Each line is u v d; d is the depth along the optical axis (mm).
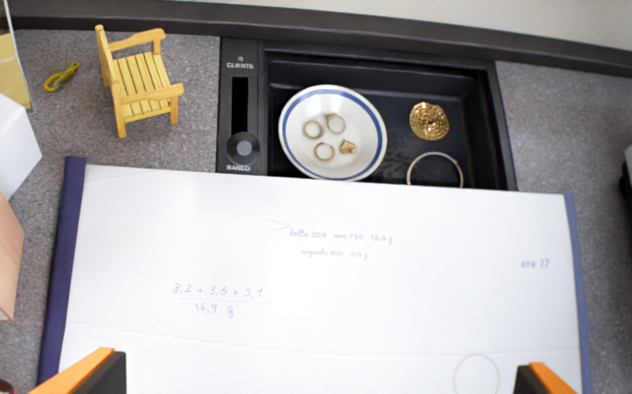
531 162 619
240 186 601
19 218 594
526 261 566
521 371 86
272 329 544
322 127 689
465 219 585
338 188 600
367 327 543
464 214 587
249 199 595
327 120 691
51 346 535
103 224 585
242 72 662
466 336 536
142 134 631
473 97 691
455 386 517
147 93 581
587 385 507
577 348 526
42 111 642
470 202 593
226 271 566
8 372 532
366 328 542
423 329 541
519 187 606
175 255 572
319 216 588
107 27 675
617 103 652
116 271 566
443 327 541
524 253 569
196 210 591
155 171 607
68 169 600
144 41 606
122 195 597
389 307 550
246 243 577
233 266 568
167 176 605
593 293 555
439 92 712
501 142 629
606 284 559
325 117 699
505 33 659
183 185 601
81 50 673
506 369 521
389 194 597
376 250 573
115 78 554
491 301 550
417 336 538
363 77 703
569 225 580
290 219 587
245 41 679
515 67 670
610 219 589
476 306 548
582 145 628
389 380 522
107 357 99
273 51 677
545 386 78
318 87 697
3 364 535
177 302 554
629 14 603
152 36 607
